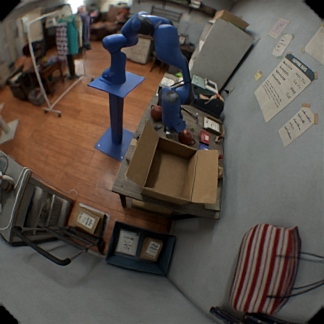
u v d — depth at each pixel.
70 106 1.703
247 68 0.761
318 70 0.164
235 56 0.808
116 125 1.305
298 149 0.323
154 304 0.449
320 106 0.205
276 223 0.338
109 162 1.539
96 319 0.204
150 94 2.230
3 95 1.296
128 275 0.805
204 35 1.208
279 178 0.395
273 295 0.131
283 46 0.335
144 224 1.361
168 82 1.068
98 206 1.303
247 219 0.497
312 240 0.162
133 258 1.166
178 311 0.396
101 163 1.506
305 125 0.290
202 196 0.546
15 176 0.434
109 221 1.273
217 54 0.854
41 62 1.235
